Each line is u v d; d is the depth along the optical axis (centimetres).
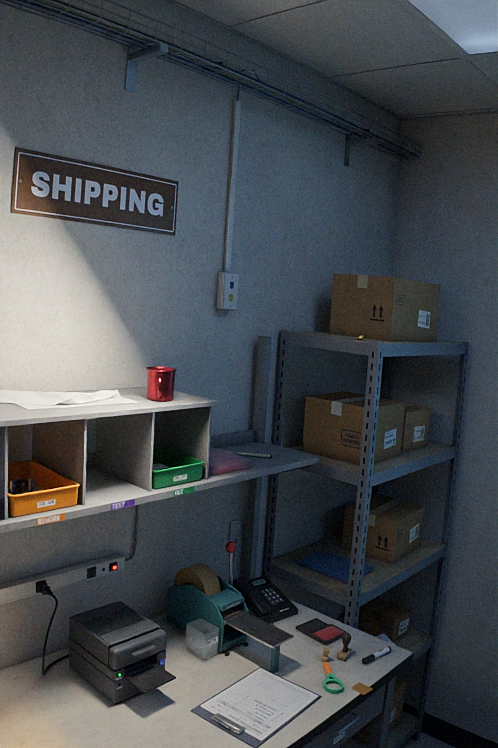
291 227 258.2
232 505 248.5
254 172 238.9
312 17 205.1
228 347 238.0
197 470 190.0
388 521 271.3
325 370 285.6
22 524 145.4
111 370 199.8
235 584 231.1
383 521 272.8
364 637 216.7
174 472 183.1
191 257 219.9
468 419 295.2
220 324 233.7
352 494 313.9
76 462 161.6
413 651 284.9
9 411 150.9
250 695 177.9
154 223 205.9
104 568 199.6
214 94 219.7
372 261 306.0
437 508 306.2
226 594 208.0
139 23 175.9
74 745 148.5
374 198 302.3
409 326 256.4
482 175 287.4
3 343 171.3
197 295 223.8
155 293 209.8
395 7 190.1
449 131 297.7
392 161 311.7
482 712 288.1
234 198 230.2
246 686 182.3
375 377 228.4
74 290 186.8
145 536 216.7
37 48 168.0
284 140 249.7
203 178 220.2
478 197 289.2
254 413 248.5
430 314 268.2
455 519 299.8
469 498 294.9
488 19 187.5
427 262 308.1
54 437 168.6
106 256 194.0
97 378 196.1
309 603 296.2
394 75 252.5
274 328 256.5
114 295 197.7
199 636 205.9
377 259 309.2
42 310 179.5
